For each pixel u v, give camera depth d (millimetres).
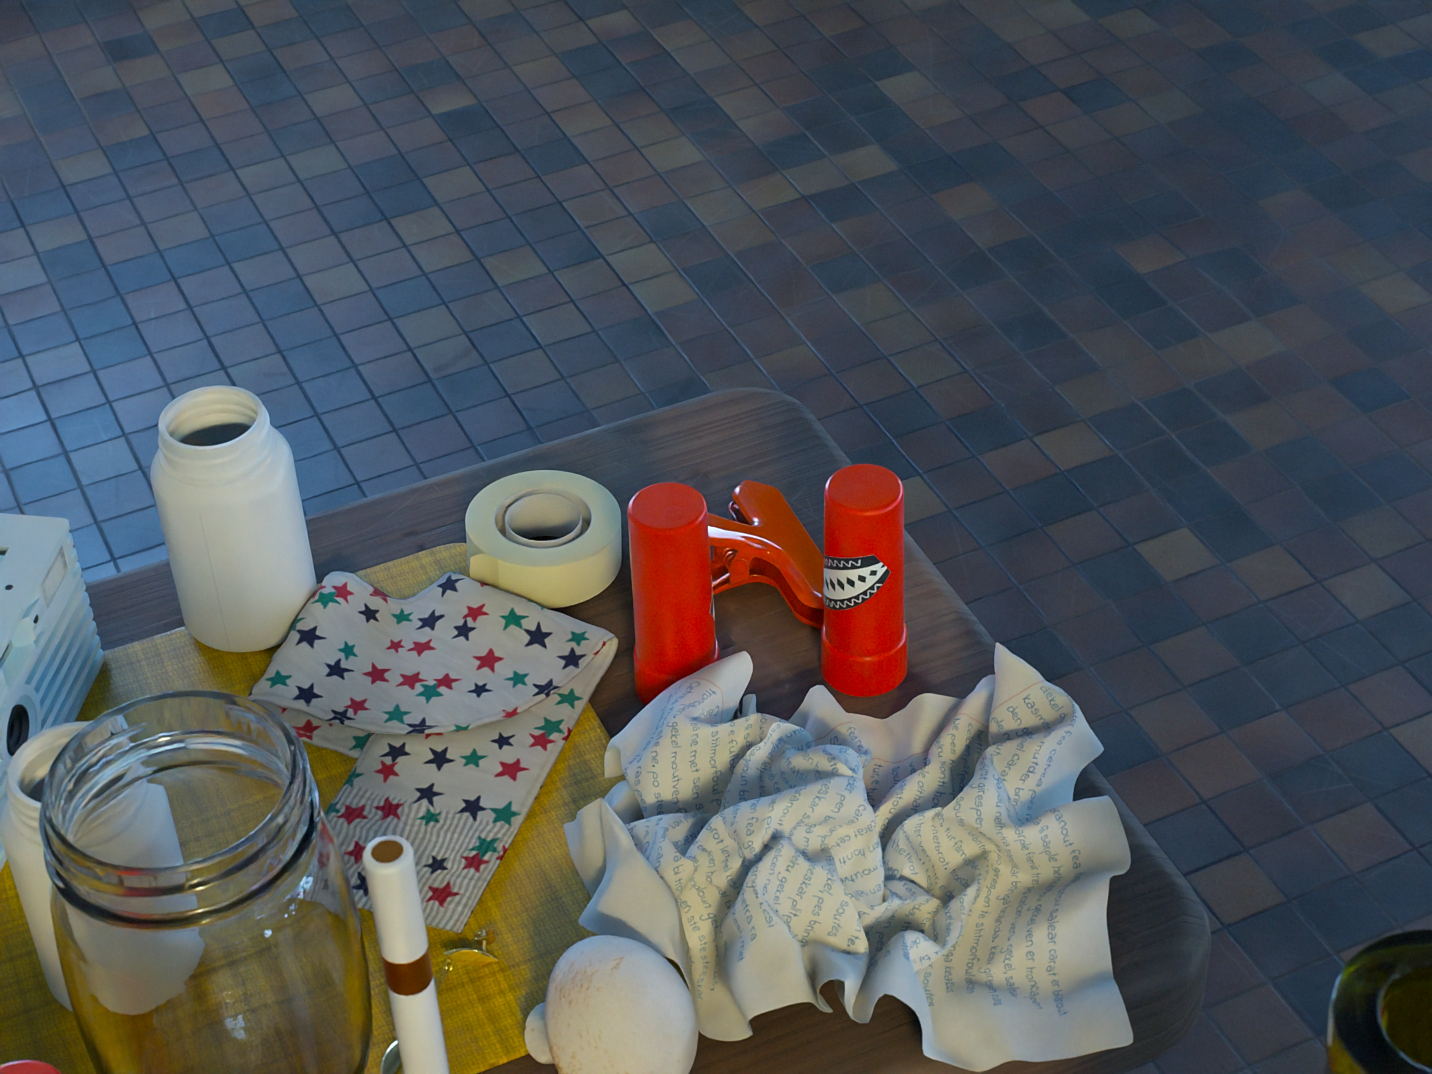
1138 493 2207
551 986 714
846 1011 755
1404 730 1977
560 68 2798
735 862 758
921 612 887
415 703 850
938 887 788
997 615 2096
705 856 760
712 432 968
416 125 2720
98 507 2251
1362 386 2309
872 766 830
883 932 772
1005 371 2348
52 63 2852
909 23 2842
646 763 797
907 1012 754
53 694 839
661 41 2834
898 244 2512
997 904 782
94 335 2450
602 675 866
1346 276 2440
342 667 860
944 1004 751
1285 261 2463
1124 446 2257
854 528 810
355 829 813
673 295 2462
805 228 2540
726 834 763
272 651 882
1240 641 2061
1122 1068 779
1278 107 2677
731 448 961
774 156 2644
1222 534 2162
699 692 811
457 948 777
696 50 2816
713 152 2655
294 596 875
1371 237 2488
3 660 814
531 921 784
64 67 2844
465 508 940
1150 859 796
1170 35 2799
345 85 2789
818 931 752
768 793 789
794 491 940
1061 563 2142
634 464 956
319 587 885
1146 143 2634
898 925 773
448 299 2472
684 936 757
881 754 833
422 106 2749
